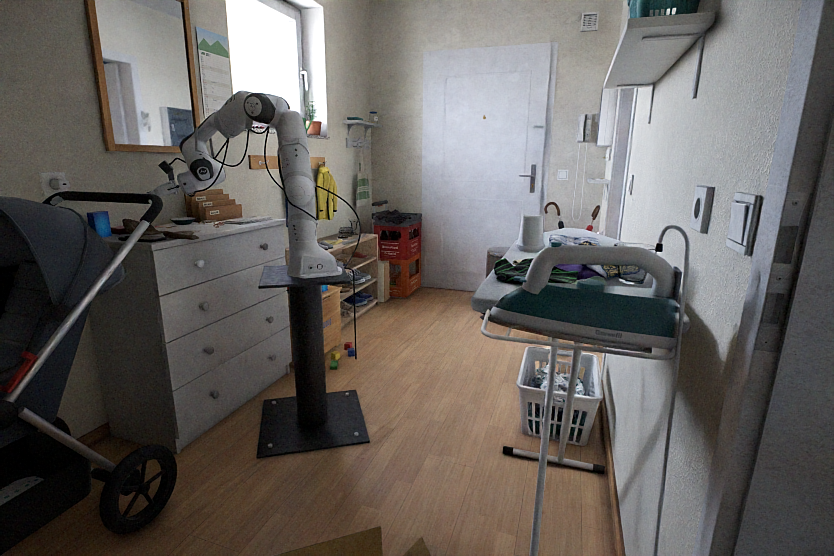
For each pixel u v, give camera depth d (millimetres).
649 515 1032
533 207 3738
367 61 3886
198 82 2188
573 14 3340
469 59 3634
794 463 553
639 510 1143
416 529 1424
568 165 3597
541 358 2248
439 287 4182
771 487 568
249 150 2578
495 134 3703
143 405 1776
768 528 581
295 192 1643
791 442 548
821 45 463
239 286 2007
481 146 3762
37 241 1134
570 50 3404
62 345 1211
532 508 1514
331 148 3445
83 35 1660
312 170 3222
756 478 571
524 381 2091
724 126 762
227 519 1456
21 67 1483
